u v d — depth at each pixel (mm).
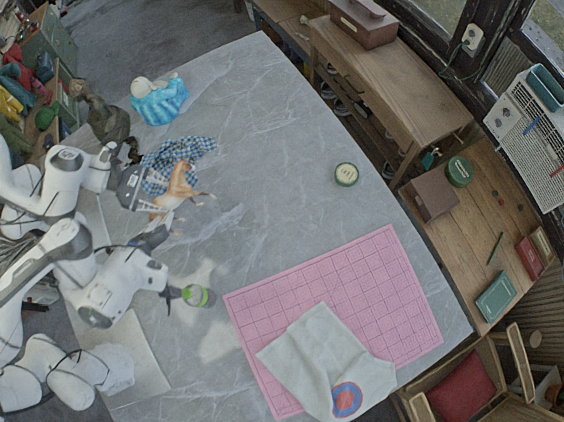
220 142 1160
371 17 1207
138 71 2509
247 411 848
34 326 1792
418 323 901
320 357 868
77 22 3083
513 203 1134
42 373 529
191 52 2520
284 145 1137
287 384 860
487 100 1108
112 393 851
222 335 936
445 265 1081
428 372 1312
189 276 1004
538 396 1031
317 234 1024
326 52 1440
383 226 1017
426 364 855
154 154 1146
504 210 1128
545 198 886
